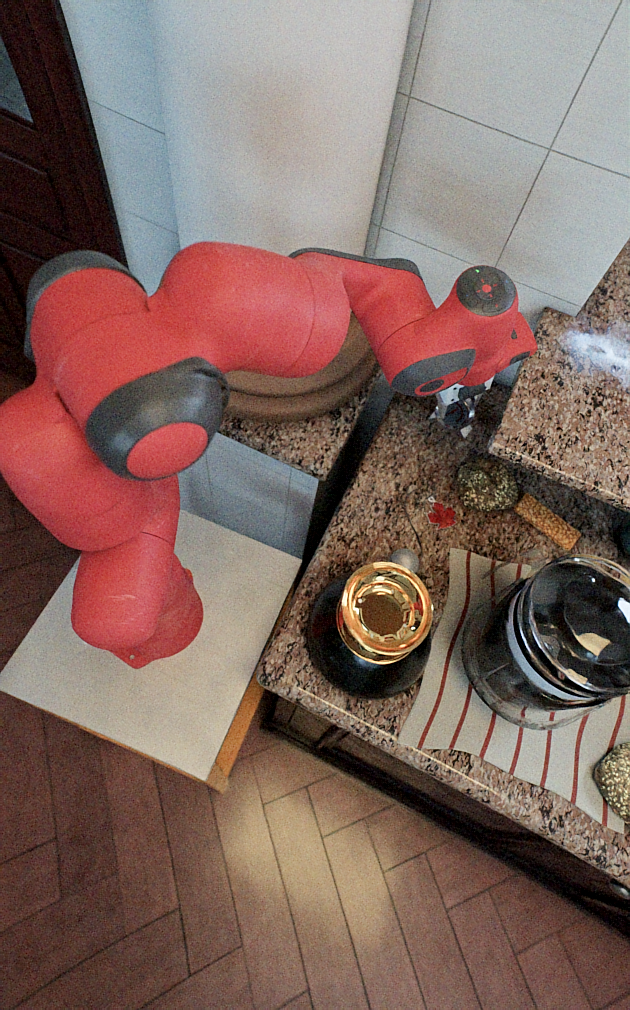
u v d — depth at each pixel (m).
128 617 0.701
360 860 1.613
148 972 1.476
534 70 0.746
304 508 1.297
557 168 0.818
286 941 1.523
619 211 0.828
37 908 1.508
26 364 2.058
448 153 0.861
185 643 1.045
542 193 0.850
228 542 1.154
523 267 0.950
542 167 0.824
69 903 1.516
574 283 0.936
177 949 1.497
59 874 1.538
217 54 0.673
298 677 0.938
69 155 1.209
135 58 0.962
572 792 0.906
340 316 0.575
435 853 1.640
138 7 0.902
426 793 1.426
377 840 1.638
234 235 0.866
